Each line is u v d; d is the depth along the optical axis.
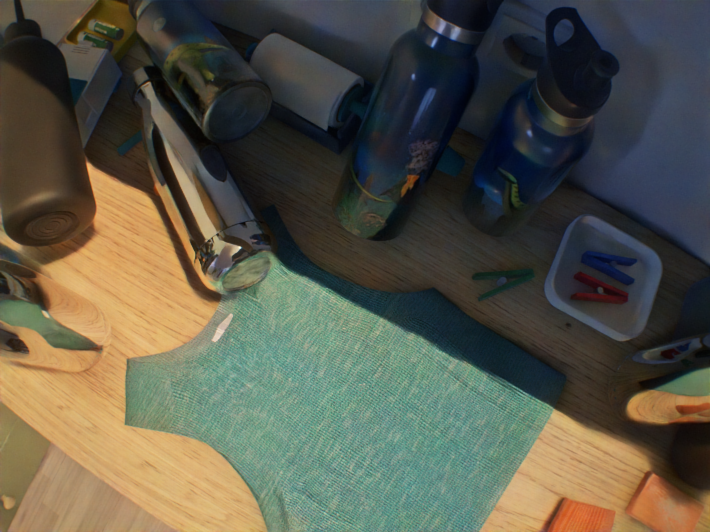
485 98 0.481
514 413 0.449
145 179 0.520
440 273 0.494
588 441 0.451
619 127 0.413
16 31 0.432
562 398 0.462
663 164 0.419
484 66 0.441
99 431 0.454
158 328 0.480
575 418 0.457
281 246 0.490
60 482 1.285
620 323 0.478
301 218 0.508
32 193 0.363
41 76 0.404
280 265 0.485
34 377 0.466
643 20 0.304
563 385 0.458
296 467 0.435
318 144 0.529
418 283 0.491
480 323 0.478
